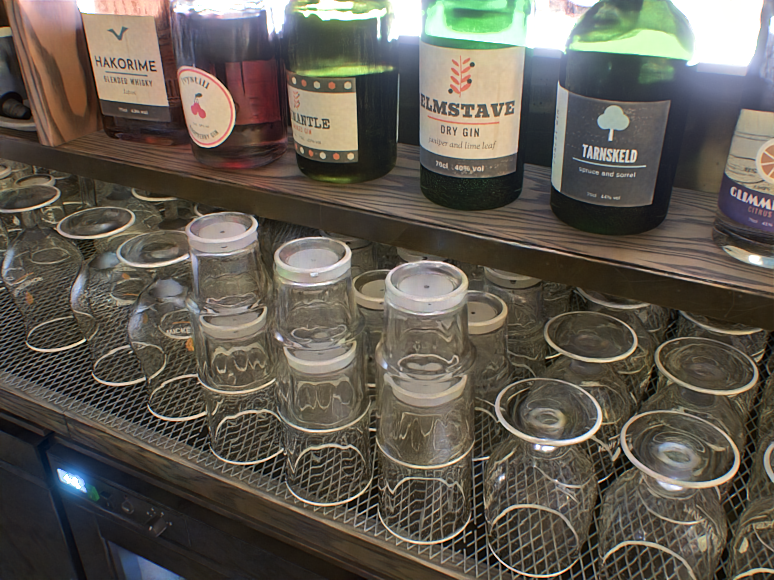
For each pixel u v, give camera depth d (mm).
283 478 650
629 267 507
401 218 581
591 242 540
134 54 697
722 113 583
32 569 1036
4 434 889
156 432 703
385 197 618
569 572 559
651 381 757
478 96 539
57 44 719
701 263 509
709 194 612
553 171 561
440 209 595
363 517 610
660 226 561
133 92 718
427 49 544
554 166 558
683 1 705
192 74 634
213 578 803
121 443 708
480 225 568
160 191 695
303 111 617
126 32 689
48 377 779
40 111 727
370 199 615
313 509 618
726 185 506
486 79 533
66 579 994
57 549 965
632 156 510
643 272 504
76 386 769
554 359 796
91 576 952
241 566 763
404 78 699
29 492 928
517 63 536
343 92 596
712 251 524
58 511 922
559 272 534
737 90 571
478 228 563
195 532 777
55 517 924
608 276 517
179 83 657
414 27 706
